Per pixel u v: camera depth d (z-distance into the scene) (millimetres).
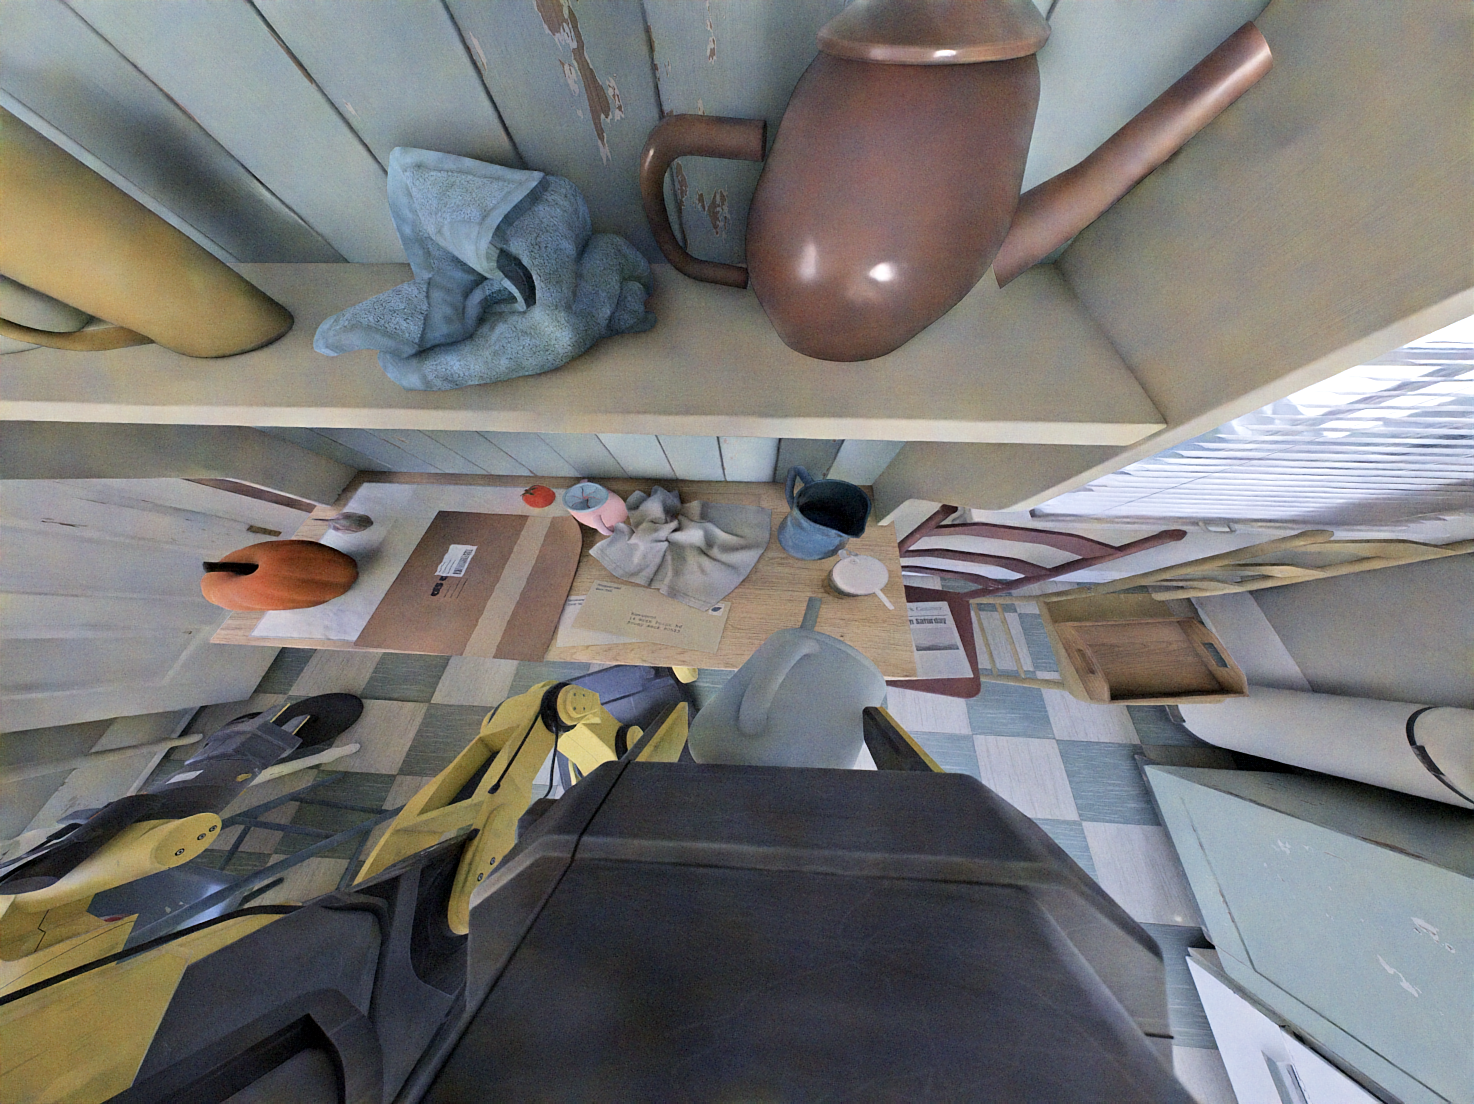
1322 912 691
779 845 54
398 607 503
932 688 821
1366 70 114
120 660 981
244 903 919
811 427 177
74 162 145
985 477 295
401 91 171
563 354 175
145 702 1020
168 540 1054
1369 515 592
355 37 156
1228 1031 780
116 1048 167
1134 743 1120
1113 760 1100
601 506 485
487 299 173
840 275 132
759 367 189
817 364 189
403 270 248
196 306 178
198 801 425
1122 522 654
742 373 187
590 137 184
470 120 180
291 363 199
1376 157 111
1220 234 149
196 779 440
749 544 535
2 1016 179
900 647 466
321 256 253
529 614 492
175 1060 183
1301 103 128
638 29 150
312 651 1316
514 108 175
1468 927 553
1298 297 126
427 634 483
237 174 207
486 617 492
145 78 171
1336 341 117
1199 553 960
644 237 231
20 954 323
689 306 219
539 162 195
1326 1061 652
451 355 170
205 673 1131
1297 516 591
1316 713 869
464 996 349
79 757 968
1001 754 1114
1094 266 207
